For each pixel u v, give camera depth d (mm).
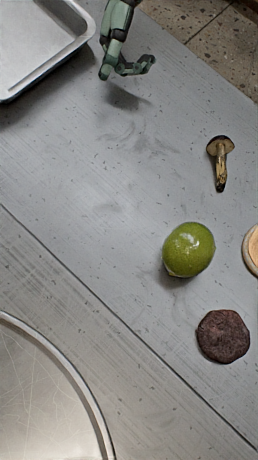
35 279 430
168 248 594
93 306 427
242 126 710
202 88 725
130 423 399
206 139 698
